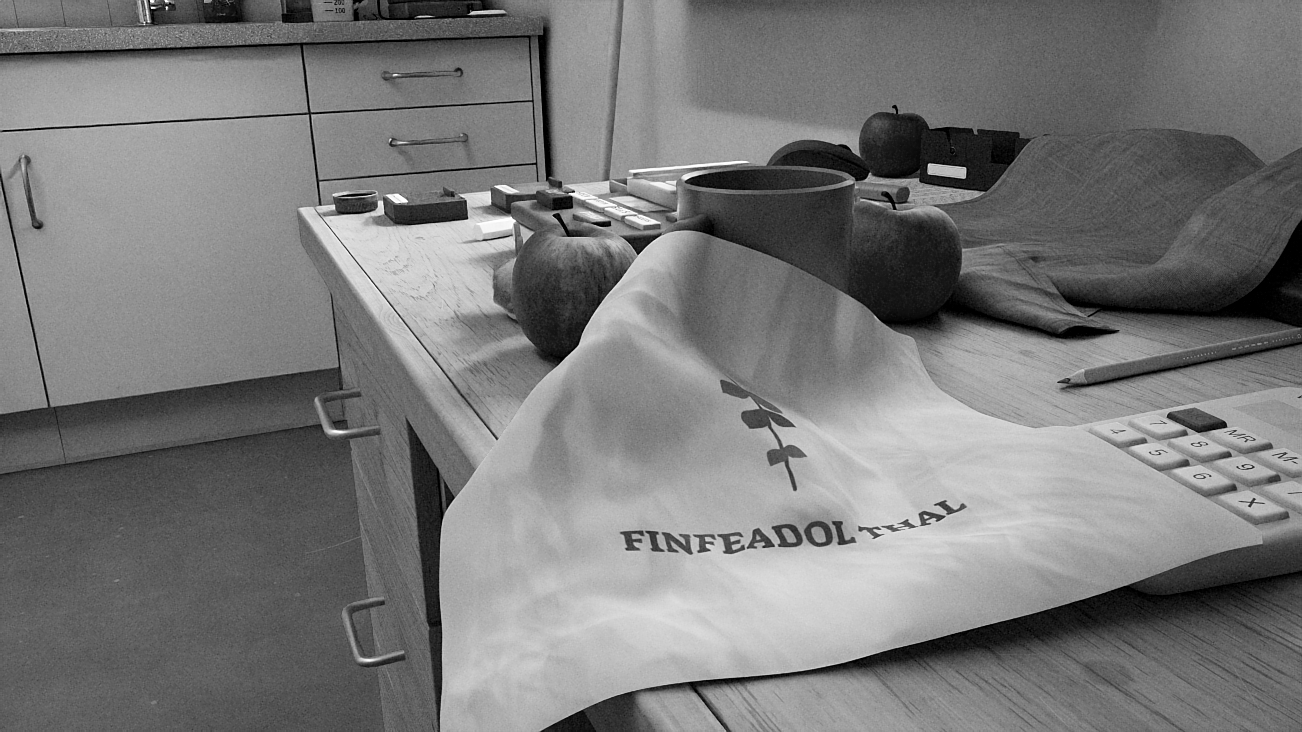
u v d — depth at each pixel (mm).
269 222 2368
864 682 284
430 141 2407
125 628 1736
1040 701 274
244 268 2374
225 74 2253
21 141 2146
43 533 2072
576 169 2428
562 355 553
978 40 1155
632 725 287
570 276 528
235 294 2382
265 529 2063
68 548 2009
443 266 778
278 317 2431
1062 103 1058
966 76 1181
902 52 1279
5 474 2354
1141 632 303
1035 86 1088
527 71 2493
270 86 2293
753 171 523
